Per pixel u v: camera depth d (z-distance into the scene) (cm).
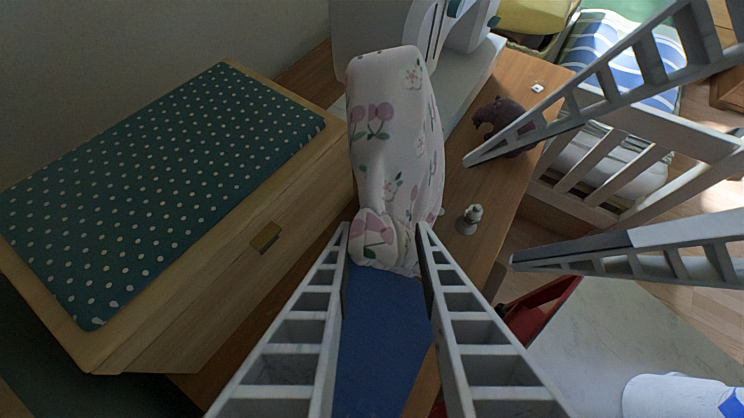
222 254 26.7
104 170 28.1
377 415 33.0
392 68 12.6
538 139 11.2
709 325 110.1
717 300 115.1
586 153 88.2
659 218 133.8
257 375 7.9
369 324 37.9
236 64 39.0
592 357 53.1
